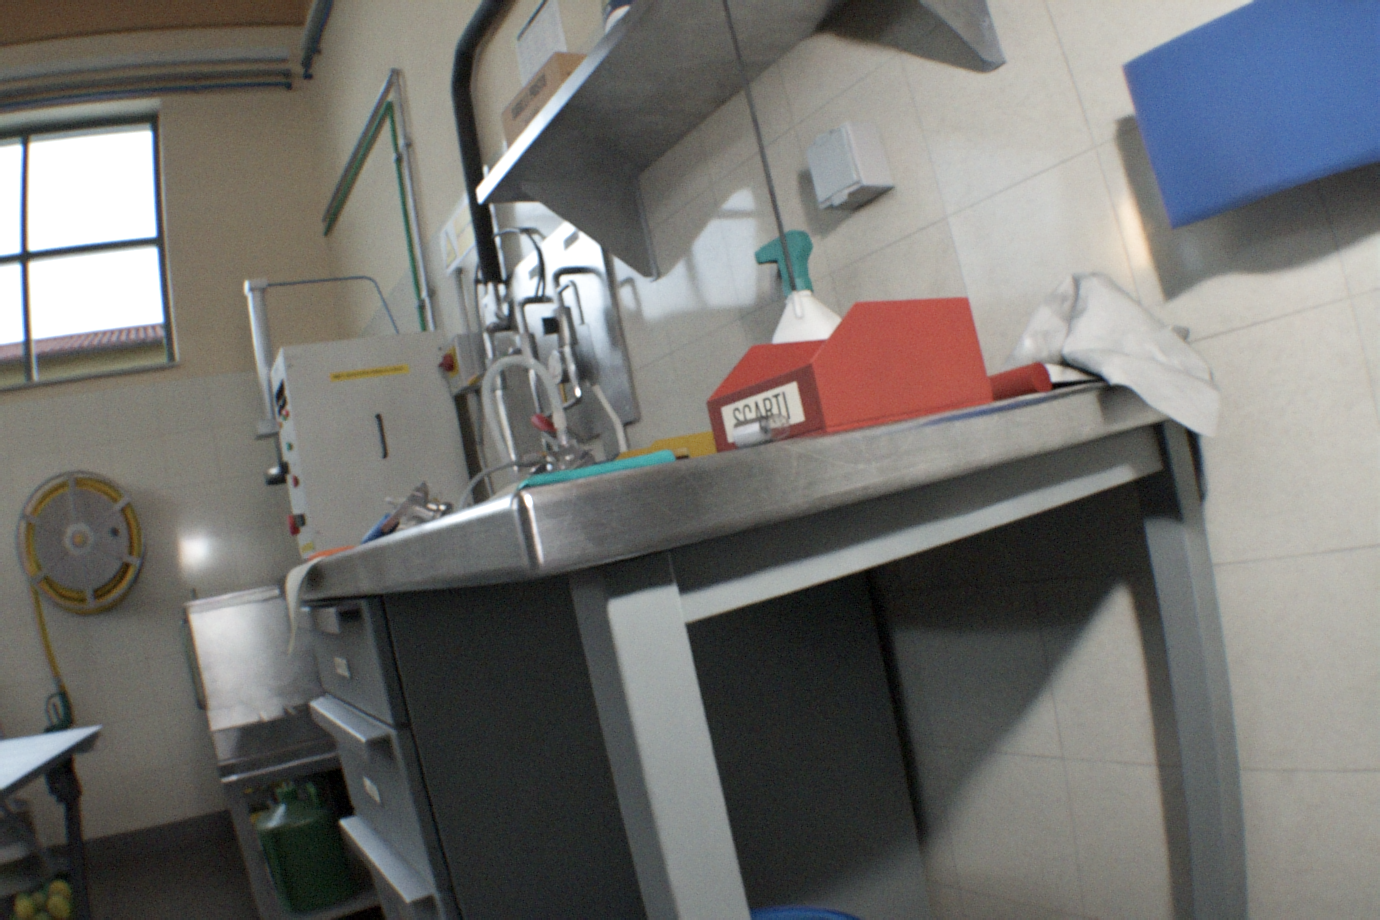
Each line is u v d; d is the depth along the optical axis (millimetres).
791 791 1009
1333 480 650
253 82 3471
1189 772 714
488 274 1960
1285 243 658
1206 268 725
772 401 545
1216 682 701
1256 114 583
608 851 883
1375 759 622
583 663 907
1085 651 887
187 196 3267
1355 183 595
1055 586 912
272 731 2150
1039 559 925
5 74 2842
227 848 2790
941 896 1104
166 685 2949
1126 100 760
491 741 843
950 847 1082
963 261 956
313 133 3585
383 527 1191
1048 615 923
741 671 1002
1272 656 710
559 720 883
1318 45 533
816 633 1065
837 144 1010
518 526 387
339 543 2062
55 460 2863
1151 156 669
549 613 898
